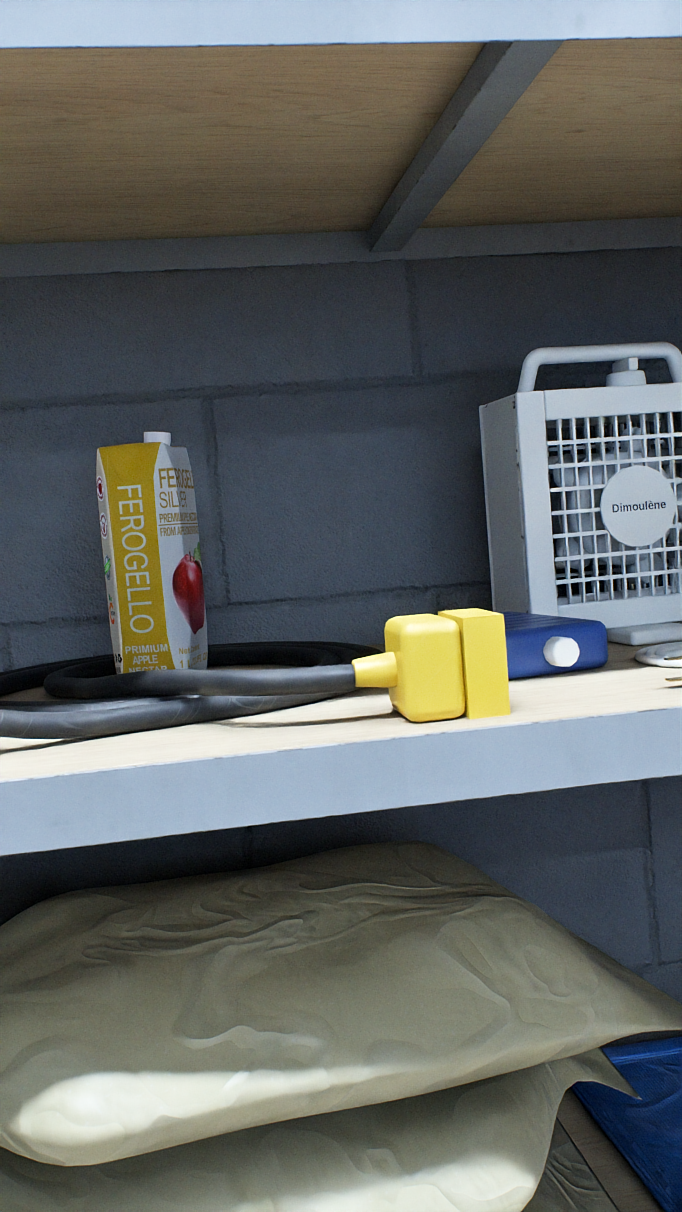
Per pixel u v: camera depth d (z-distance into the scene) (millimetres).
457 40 569
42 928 790
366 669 628
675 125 805
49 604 1004
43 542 1000
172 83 659
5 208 870
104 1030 642
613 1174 913
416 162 818
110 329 997
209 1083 632
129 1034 642
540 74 690
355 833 1062
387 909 765
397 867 861
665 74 708
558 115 764
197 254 996
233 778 576
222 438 1019
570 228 1047
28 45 537
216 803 575
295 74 660
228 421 1018
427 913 753
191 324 1008
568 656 742
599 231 1051
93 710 684
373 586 1049
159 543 834
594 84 714
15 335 985
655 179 934
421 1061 663
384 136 776
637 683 695
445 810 1074
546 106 745
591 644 763
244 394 1019
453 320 1045
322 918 758
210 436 1017
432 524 1054
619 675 733
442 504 1054
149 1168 685
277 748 580
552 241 1045
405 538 1051
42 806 561
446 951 716
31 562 1000
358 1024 669
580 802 1095
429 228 1026
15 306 984
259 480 1026
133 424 1006
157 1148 638
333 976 694
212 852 1042
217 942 726
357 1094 662
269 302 1017
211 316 1010
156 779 569
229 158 795
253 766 577
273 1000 673
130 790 568
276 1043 654
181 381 1010
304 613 1041
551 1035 695
